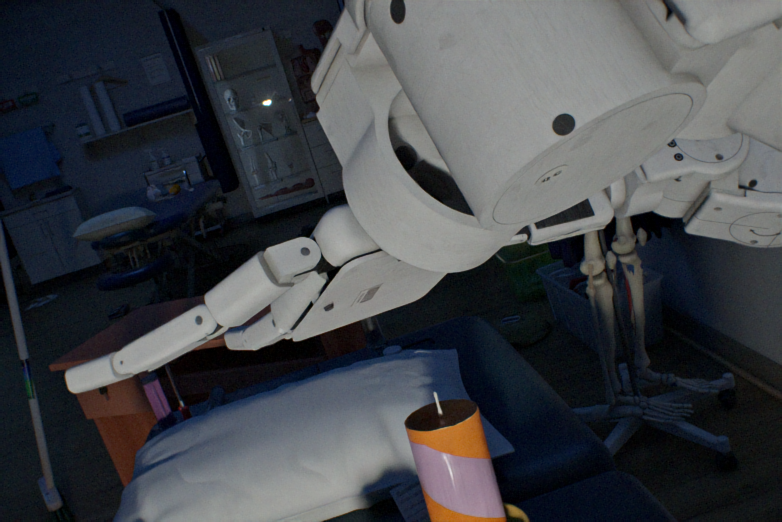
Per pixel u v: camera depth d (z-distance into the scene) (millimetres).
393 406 966
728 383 2171
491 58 202
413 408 955
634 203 696
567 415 1022
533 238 690
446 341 1387
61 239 7477
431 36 214
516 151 199
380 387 1022
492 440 907
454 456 567
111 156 7723
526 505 858
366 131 264
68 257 7529
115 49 7488
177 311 2069
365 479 900
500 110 201
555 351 2889
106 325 5450
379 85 266
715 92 246
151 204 5985
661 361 2575
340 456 910
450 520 580
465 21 206
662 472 1999
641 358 2139
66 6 7327
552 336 3029
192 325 301
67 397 4099
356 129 271
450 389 1015
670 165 663
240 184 7995
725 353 2420
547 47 196
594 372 2638
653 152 248
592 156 220
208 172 7914
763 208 672
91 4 7357
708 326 2489
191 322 301
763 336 2182
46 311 6615
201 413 1396
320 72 276
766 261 2042
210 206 6607
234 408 1087
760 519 1733
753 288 2150
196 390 1794
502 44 201
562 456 935
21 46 7349
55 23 7347
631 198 690
